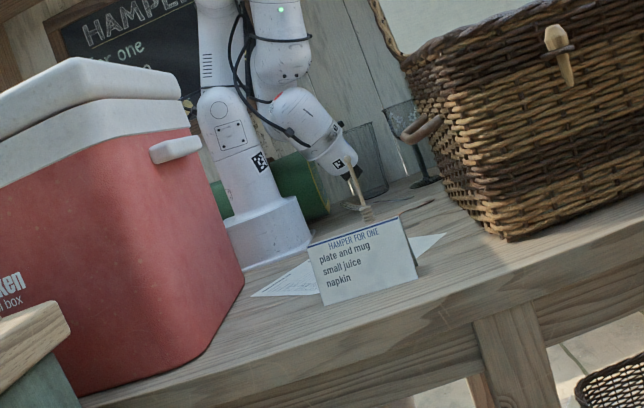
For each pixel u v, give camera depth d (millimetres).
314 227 971
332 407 529
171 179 598
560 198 493
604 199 493
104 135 481
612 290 496
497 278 453
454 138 569
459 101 500
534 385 495
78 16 1075
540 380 494
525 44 473
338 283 542
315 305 558
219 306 616
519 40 473
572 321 503
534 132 486
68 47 1097
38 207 486
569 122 486
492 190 509
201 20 908
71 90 462
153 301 505
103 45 1094
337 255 543
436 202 802
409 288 504
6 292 505
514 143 497
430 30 810
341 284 541
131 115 536
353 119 1110
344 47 1085
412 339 466
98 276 499
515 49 473
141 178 518
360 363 519
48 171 479
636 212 459
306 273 687
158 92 646
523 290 454
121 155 496
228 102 807
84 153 476
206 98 807
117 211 489
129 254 495
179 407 489
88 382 524
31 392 379
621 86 471
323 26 1079
